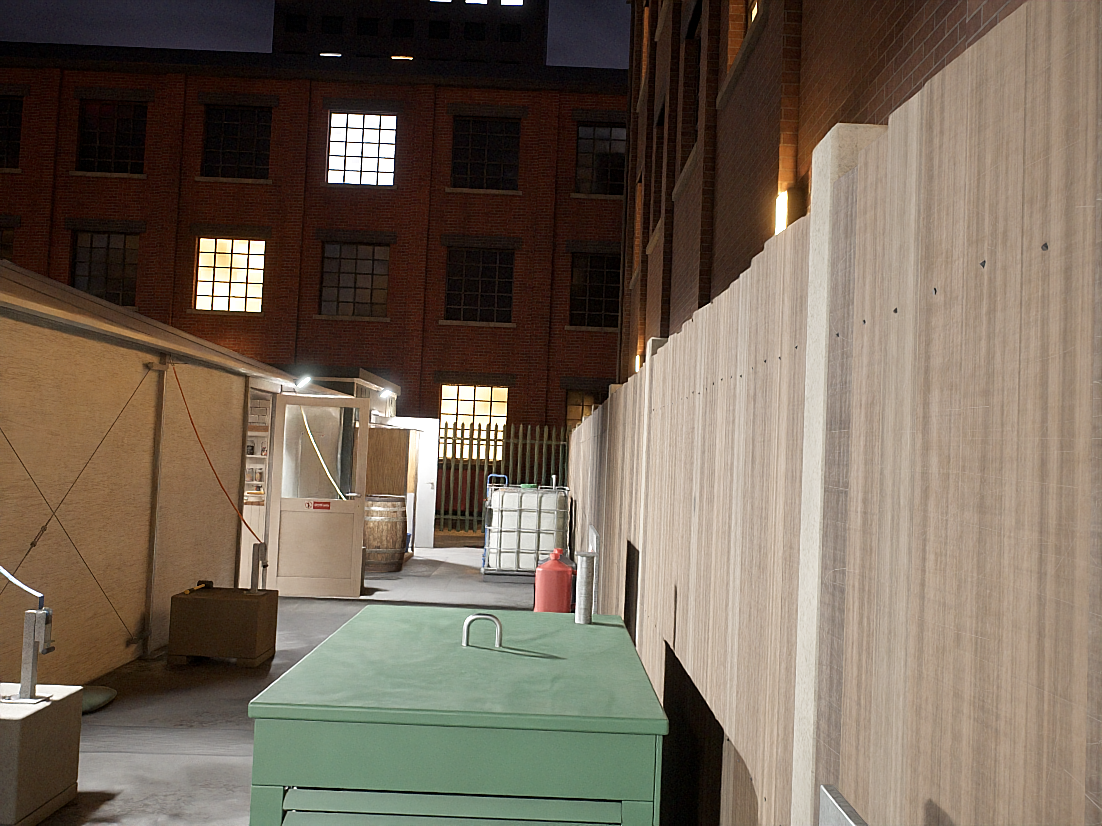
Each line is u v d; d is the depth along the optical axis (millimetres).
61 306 6389
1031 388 739
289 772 1760
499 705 1810
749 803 1646
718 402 2114
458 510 17980
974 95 863
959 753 836
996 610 789
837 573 1218
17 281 7668
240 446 8810
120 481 6354
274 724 1764
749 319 1814
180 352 7081
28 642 3866
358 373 13096
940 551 904
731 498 1944
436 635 2473
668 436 3009
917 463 959
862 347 1151
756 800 1609
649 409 3584
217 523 8264
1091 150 680
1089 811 635
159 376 6917
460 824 1766
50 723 3853
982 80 850
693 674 2294
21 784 3653
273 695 1810
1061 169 714
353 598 9853
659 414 3257
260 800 1758
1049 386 716
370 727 1765
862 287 1160
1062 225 710
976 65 862
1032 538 729
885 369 1064
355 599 9793
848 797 1129
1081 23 698
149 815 3931
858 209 1183
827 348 1299
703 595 2200
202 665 6611
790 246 1542
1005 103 811
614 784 1764
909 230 1021
